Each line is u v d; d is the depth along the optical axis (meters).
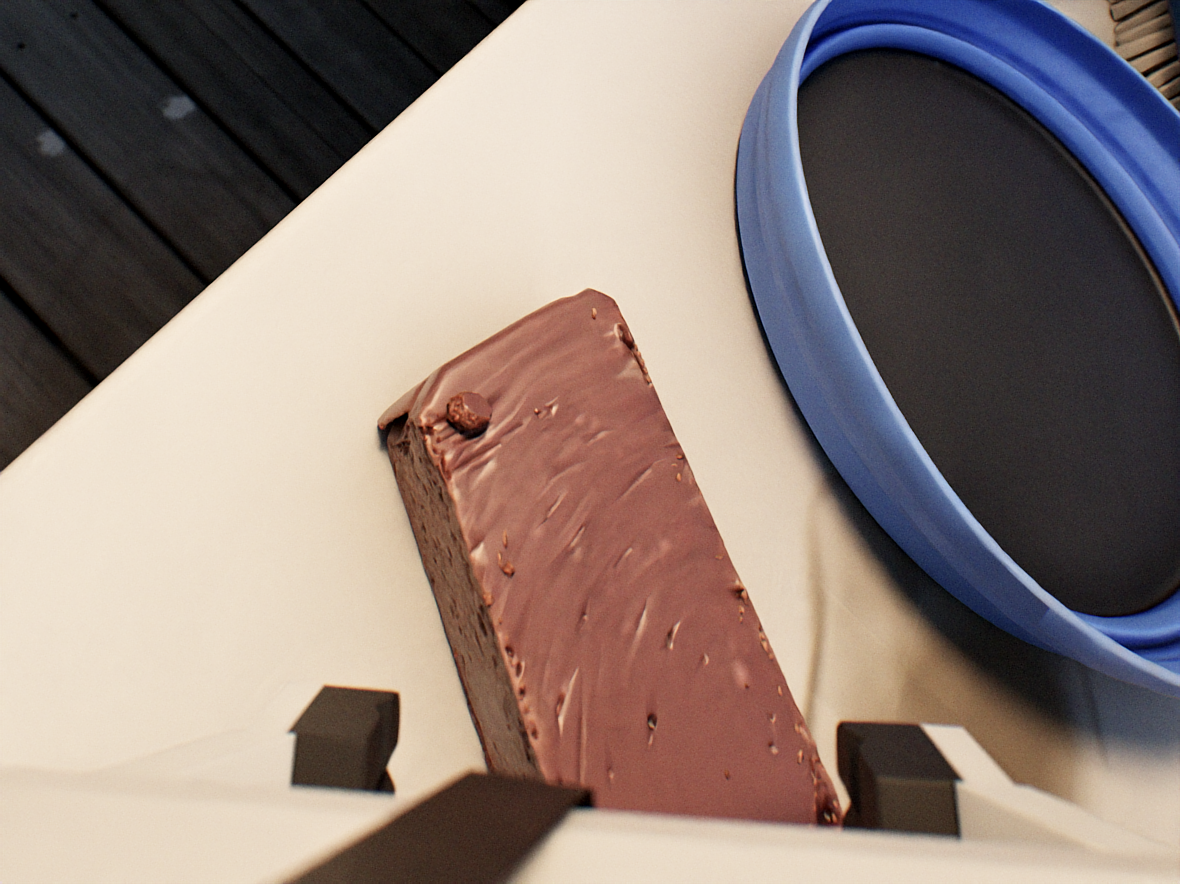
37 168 0.995
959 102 0.277
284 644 0.135
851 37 0.260
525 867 0.056
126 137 1.056
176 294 0.980
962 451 0.202
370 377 0.162
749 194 0.212
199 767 0.084
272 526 0.143
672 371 0.187
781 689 0.137
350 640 0.138
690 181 0.219
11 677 0.121
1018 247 0.246
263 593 0.137
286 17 1.241
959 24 0.281
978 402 0.210
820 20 0.248
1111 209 0.279
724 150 0.230
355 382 0.160
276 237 0.171
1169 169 0.273
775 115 0.204
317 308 0.165
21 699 0.120
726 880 0.055
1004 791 0.086
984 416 0.209
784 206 0.189
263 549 0.141
